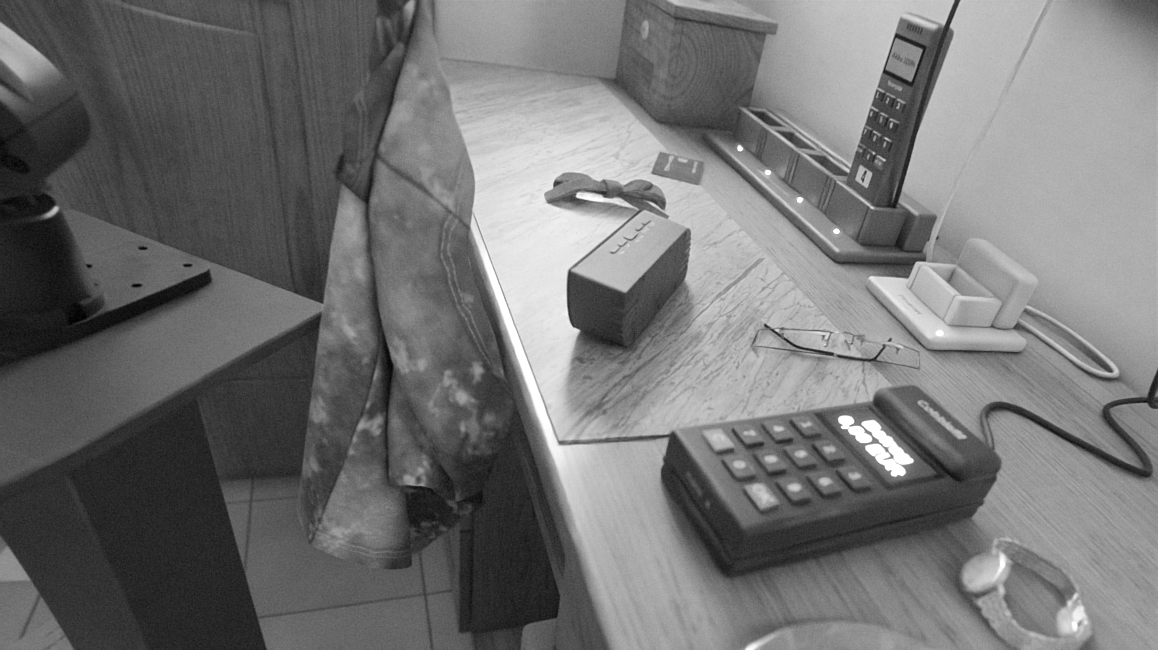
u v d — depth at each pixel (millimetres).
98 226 531
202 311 474
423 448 500
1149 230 581
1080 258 642
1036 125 670
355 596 1291
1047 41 651
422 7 369
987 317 588
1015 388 548
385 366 491
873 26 866
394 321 438
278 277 1210
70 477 438
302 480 533
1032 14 662
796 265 653
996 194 722
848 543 361
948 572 370
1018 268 579
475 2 1080
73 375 403
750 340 521
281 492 1445
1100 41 605
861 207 683
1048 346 623
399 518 551
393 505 540
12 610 1146
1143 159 580
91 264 473
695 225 674
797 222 725
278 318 485
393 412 499
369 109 369
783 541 332
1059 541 410
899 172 664
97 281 445
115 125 1002
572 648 420
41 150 360
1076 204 640
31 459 352
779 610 327
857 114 910
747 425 373
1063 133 645
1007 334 594
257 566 1299
